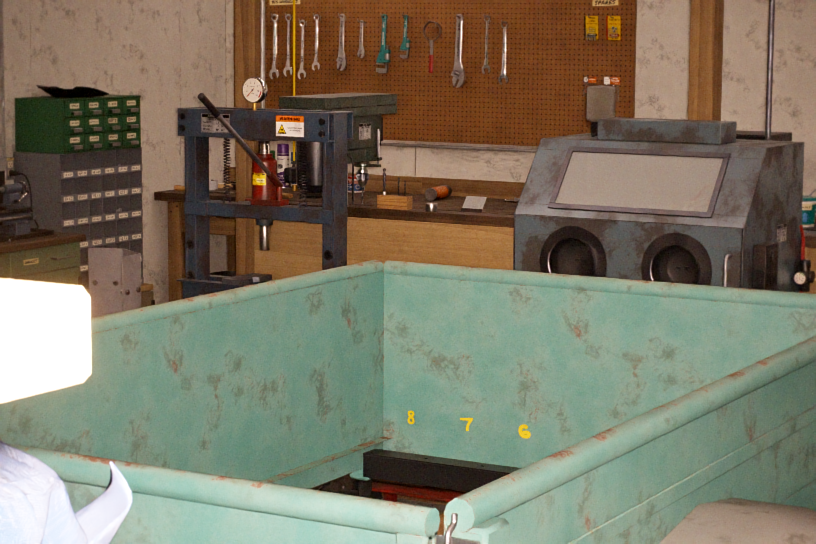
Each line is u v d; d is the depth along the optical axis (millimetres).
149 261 10188
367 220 7297
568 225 6230
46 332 359
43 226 9127
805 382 3626
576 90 9609
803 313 4191
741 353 4272
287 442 4380
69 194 9161
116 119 9361
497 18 9782
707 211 6020
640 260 6118
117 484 855
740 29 9176
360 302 4622
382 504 2383
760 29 9127
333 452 4562
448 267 4624
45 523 794
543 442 4543
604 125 6412
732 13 9187
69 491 2650
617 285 4401
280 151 10406
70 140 9068
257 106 7518
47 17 9326
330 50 10296
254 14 7453
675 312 4340
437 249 7160
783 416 3524
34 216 8807
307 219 7009
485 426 4616
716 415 3206
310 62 10367
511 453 4589
